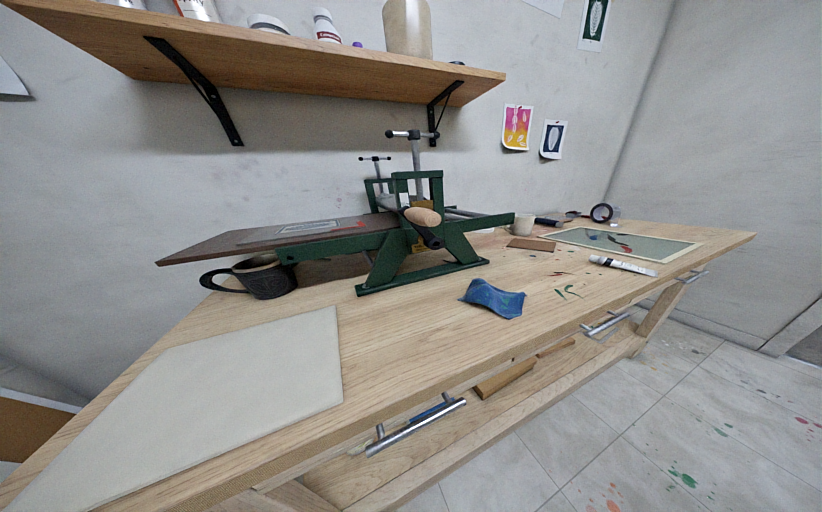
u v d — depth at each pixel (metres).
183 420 0.194
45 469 0.165
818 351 0.903
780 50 0.697
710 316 1.023
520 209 1.010
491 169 0.839
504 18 0.620
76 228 0.458
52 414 0.502
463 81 0.499
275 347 0.278
